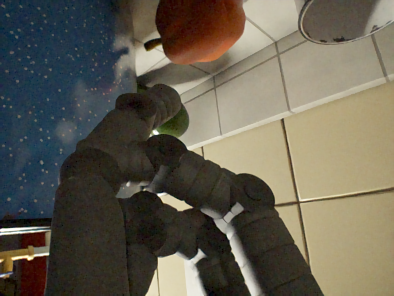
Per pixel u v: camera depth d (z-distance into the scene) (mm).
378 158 286
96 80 180
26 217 123
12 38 137
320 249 319
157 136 97
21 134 130
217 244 117
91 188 72
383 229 275
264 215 88
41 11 152
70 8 170
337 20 230
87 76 173
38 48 146
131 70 241
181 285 471
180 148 97
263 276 78
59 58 156
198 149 472
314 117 339
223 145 434
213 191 91
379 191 284
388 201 275
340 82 293
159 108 113
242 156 407
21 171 127
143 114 103
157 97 114
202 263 112
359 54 281
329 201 318
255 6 287
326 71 305
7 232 341
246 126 374
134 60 261
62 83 155
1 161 121
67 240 62
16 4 142
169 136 99
